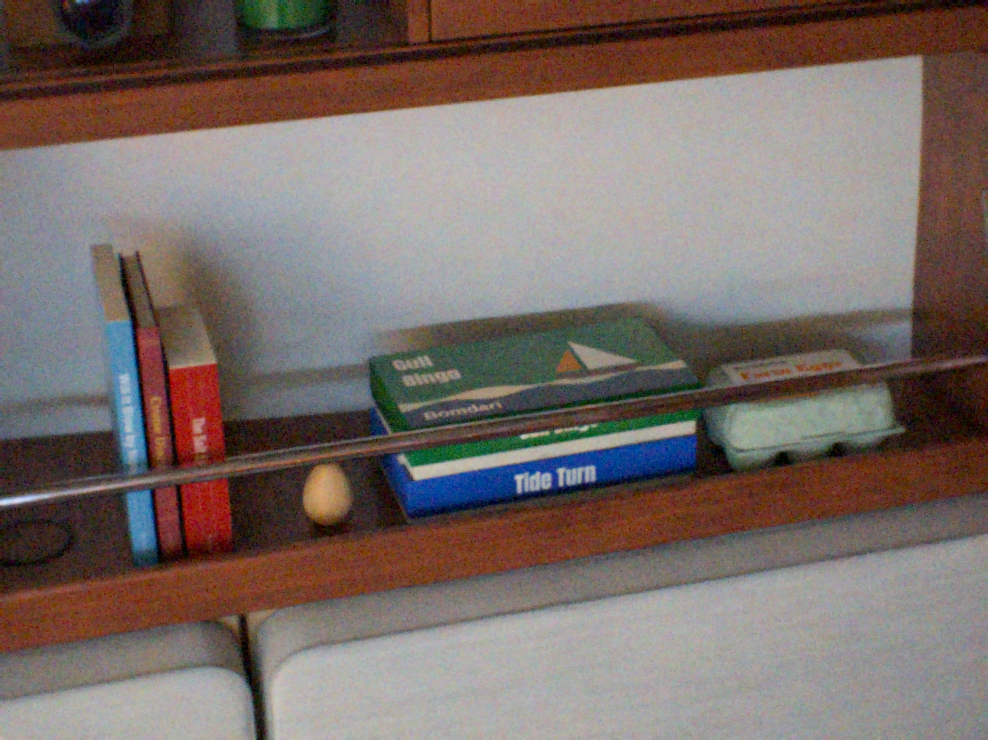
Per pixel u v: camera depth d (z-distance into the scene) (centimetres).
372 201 165.0
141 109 140.1
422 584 149.7
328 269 167.0
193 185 162.1
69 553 150.8
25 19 143.0
